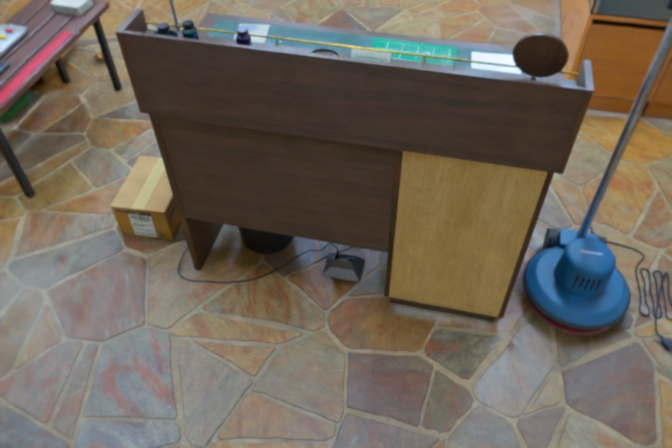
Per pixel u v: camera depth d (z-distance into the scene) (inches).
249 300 86.89
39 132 113.62
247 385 77.80
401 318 84.58
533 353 80.62
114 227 96.94
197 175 75.04
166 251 93.30
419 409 75.37
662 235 94.68
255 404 76.03
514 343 81.68
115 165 106.95
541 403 75.77
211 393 77.08
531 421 74.19
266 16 142.38
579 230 86.13
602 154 107.83
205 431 73.68
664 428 73.46
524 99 55.86
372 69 57.32
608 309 80.36
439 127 60.45
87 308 86.17
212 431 73.67
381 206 71.40
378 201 70.90
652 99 111.43
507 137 59.41
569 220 97.00
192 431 73.69
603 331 82.86
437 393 76.83
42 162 107.81
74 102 119.83
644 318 84.24
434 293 81.20
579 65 109.78
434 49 74.95
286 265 91.22
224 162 72.18
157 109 67.72
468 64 72.81
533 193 64.38
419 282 80.21
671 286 87.95
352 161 67.22
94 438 73.20
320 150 67.13
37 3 111.79
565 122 56.63
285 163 69.90
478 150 61.41
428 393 76.93
